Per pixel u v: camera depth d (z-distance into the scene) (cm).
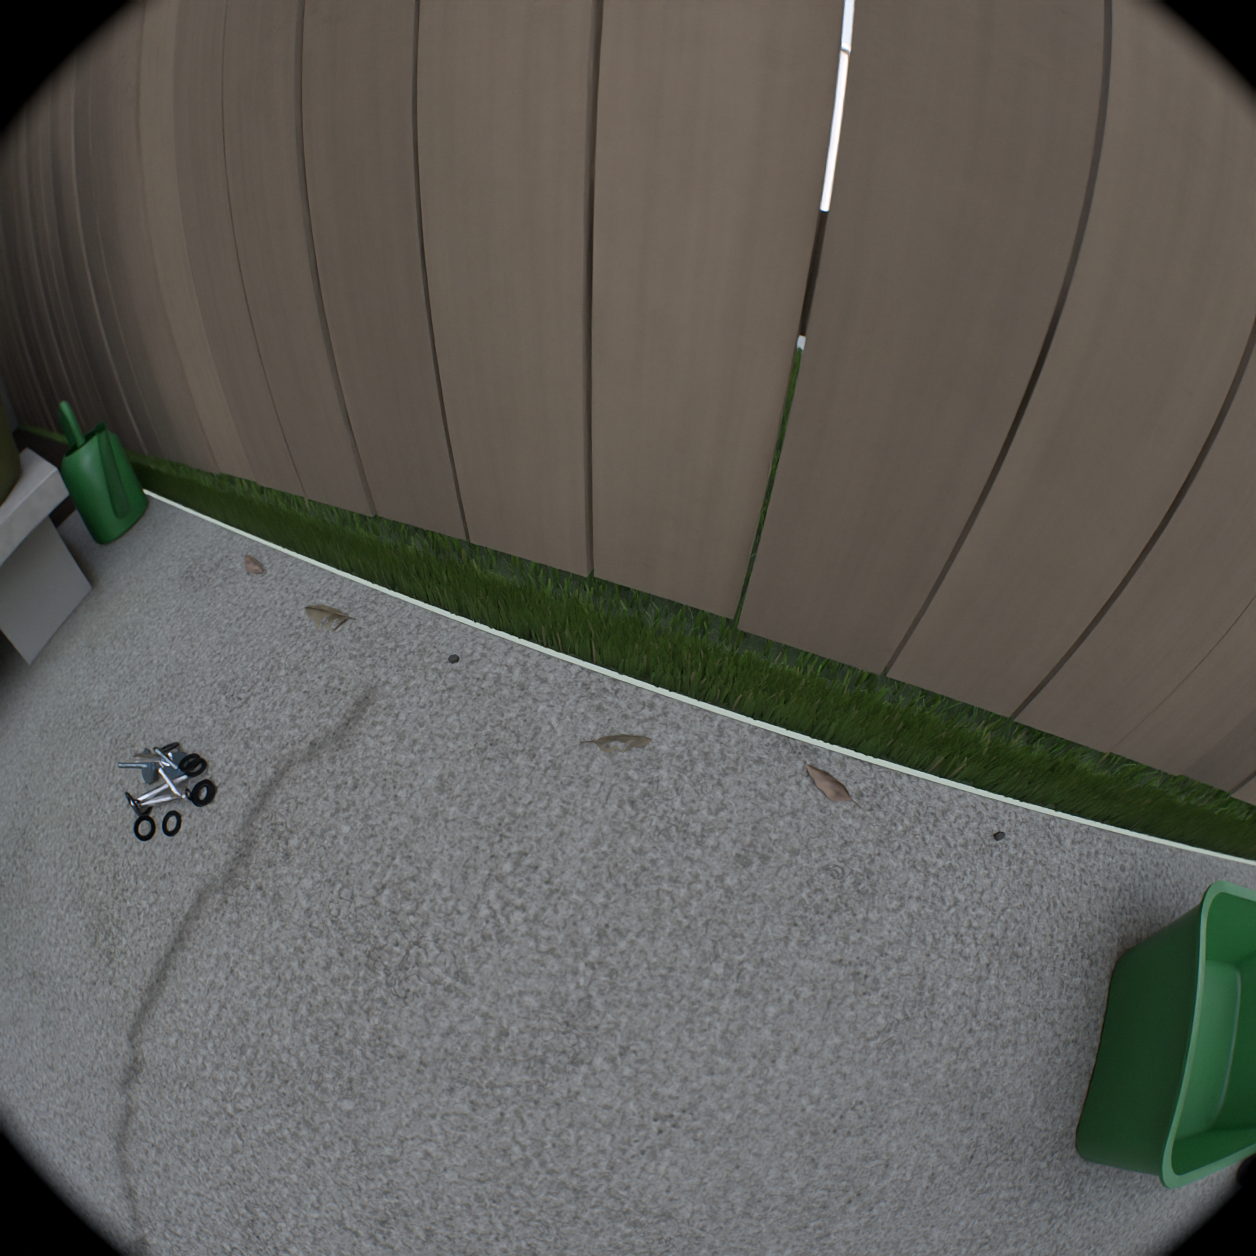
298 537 56.3
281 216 28.5
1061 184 12.9
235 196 26.7
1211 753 31.4
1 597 32.0
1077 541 27.3
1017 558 30.6
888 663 44.2
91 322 47.3
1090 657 32.4
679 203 23.6
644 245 26.4
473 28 15.0
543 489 44.1
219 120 19.0
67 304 45.9
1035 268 17.4
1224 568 20.8
